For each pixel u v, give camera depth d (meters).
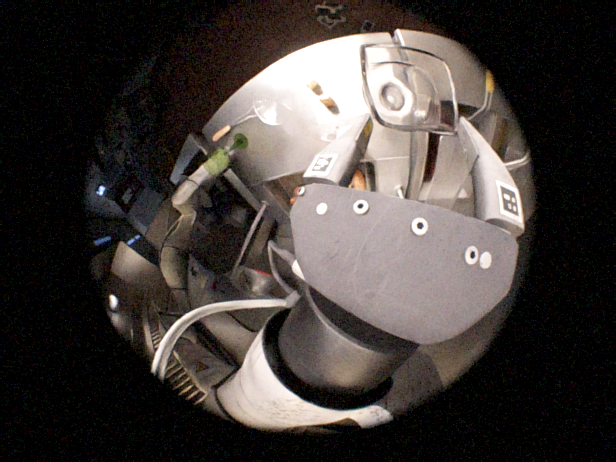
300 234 0.064
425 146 0.273
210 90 0.766
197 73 0.522
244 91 0.259
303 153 0.428
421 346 0.079
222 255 0.814
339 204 0.058
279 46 0.454
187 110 0.931
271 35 0.343
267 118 0.338
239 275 0.637
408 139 0.281
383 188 0.461
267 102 0.292
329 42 0.124
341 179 0.078
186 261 0.236
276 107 0.297
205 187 0.372
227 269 0.703
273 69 0.203
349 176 0.084
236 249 0.794
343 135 0.088
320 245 0.054
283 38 0.382
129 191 1.685
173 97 0.678
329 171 0.077
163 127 1.090
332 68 0.187
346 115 0.289
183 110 0.915
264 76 0.220
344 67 0.178
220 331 0.497
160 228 1.342
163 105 0.717
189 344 0.067
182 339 0.070
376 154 0.361
